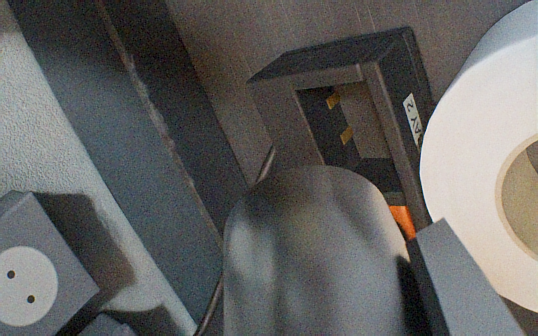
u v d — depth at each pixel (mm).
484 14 197
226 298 63
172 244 383
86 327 323
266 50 296
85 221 324
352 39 243
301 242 59
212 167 373
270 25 281
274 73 247
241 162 391
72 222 316
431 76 235
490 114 170
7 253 239
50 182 302
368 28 241
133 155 349
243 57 313
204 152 365
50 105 297
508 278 213
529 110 158
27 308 249
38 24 281
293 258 57
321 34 263
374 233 61
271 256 59
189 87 349
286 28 275
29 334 250
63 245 267
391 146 221
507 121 167
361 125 270
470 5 198
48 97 295
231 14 295
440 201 213
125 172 344
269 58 299
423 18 218
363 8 235
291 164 276
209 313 334
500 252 207
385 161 269
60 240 266
